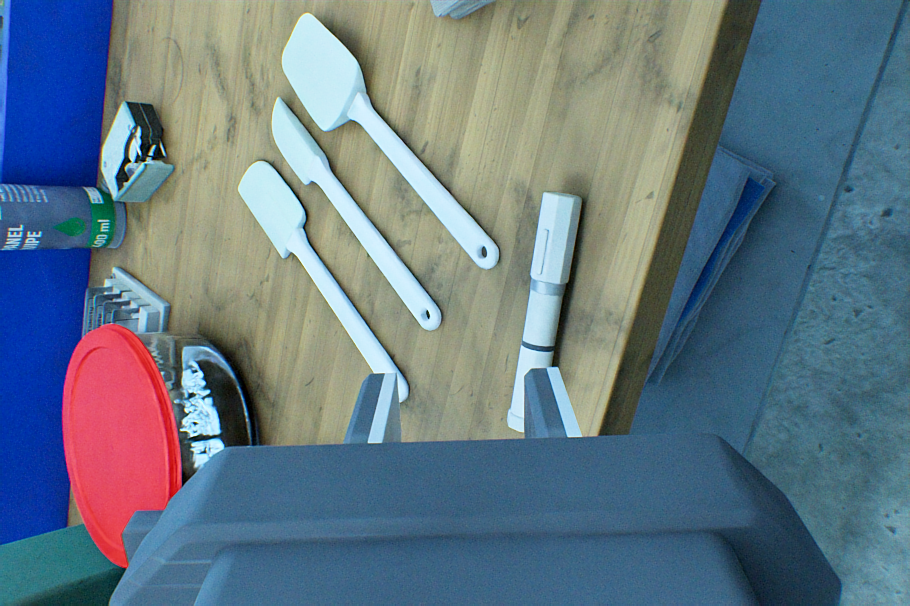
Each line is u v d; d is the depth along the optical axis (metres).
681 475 0.130
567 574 0.114
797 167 1.040
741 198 1.031
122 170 0.782
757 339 1.090
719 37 0.390
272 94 0.646
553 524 0.122
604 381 0.444
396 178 0.550
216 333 0.730
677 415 1.181
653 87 0.412
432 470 0.135
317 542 0.122
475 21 0.492
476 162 0.499
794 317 1.064
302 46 0.592
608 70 0.430
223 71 0.695
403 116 0.542
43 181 0.846
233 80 0.684
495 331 0.497
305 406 0.641
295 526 0.123
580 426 0.457
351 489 0.130
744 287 1.099
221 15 0.691
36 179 0.840
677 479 0.129
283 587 0.113
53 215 0.788
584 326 0.451
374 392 0.193
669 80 0.405
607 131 0.432
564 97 0.450
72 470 0.733
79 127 0.852
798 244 1.045
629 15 0.419
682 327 1.122
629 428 0.475
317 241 0.617
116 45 0.834
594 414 0.450
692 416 1.164
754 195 1.019
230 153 0.695
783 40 1.042
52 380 0.930
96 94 0.853
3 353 0.879
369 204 0.572
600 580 0.112
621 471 0.132
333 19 0.587
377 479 0.133
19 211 0.766
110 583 0.754
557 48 0.452
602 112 0.434
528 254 0.475
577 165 0.447
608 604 0.108
